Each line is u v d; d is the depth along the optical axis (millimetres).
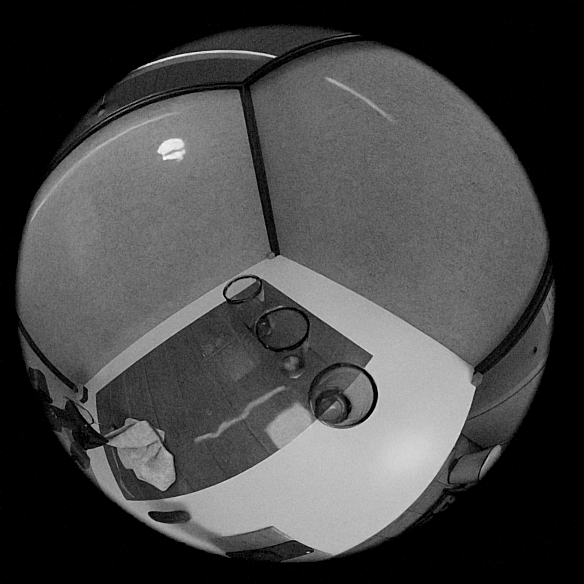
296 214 553
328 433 254
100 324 353
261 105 314
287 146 389
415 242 293
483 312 190
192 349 450
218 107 288
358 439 229
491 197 87
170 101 169
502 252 110
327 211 447
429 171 176
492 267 145
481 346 205
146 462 135
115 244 325
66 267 189
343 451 217
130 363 411
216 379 374
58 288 170
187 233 493
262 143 443
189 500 108
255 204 610
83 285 267
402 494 84
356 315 469
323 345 415
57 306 172
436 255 262
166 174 342
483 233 140
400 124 149
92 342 331
